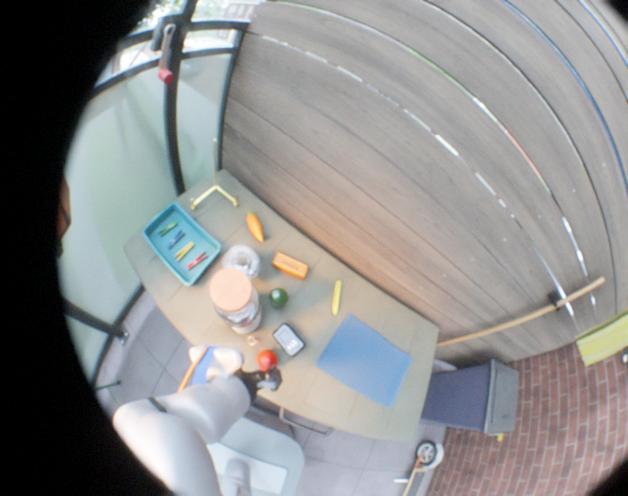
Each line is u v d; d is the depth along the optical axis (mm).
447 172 429
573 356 627
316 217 666
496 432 514
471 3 152
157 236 309
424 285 720
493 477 391
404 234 592
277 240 580
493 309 692
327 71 338
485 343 900
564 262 447
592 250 377
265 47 296
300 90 382
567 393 503
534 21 123
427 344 695
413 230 581
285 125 462
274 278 513
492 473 423
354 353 523
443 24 209
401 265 687
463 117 335
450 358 1171
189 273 350
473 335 781
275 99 410
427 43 250
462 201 463
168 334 458
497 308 681
